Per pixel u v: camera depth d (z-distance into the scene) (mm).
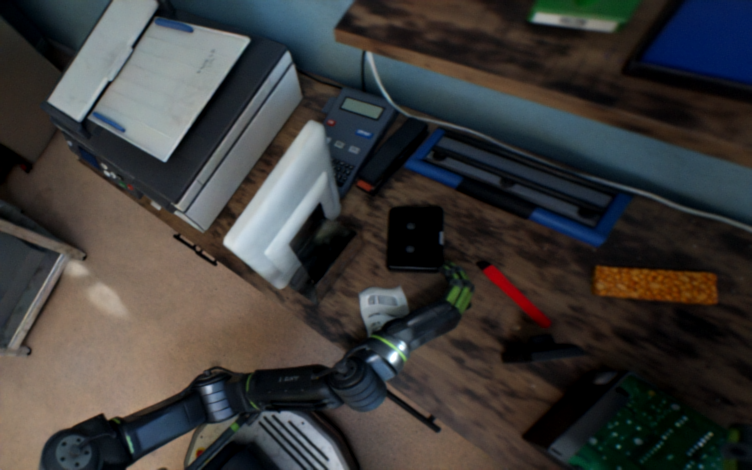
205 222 911
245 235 502
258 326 1580
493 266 686
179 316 1739
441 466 1238
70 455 643
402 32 393
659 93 299
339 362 631
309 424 1201
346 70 869
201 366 1646
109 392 1810
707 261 582
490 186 655
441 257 704
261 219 503
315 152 500
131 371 1784
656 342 587
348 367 624
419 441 1275
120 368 1812
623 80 310
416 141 773
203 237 951
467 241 717
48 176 2293
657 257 606
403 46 390
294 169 494
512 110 678
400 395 1324
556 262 656
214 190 861
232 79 788
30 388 2014
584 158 672
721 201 584
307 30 832
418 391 700
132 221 1962
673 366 574
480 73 357
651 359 585
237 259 901
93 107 919
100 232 2035
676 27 292
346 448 1248
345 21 422
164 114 780
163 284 1809
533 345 558
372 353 624
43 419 1937
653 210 619
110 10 918
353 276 787
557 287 649
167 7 870
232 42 739
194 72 769
